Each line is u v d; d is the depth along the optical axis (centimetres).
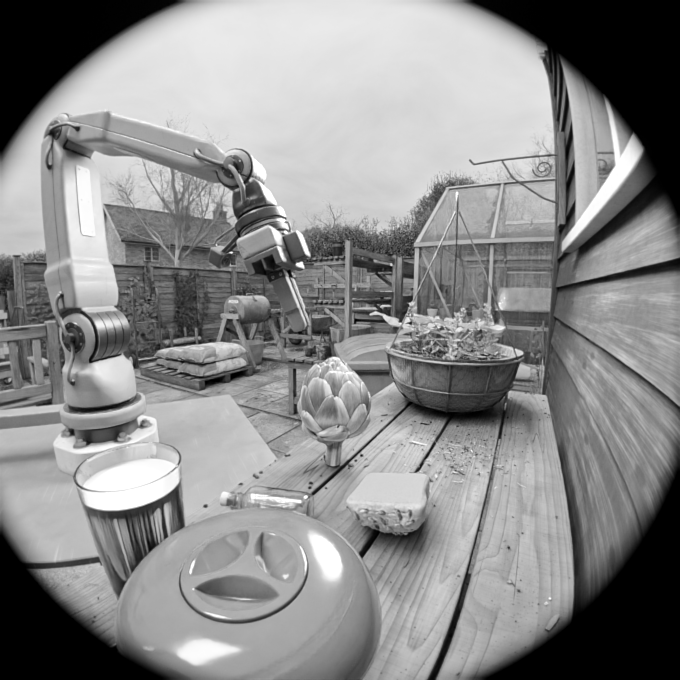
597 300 55.9
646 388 30.3
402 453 49.8
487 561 27.9
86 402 47.4
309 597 12.5
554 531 30.9
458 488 40.2
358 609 12.4
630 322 36.1
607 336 45.5
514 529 31.9
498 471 43.7
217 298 636.3
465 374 56.9
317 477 43.2
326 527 17.5
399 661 19.0
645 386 30.7
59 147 43.5
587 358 60.8
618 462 33.1
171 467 23.3
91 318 46.9
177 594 12.2
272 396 321.1
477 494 38.7
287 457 48.6
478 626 21.2
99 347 47.5
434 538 31.5
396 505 28.8
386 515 29.0
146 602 11.8
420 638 20.8
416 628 21.6
